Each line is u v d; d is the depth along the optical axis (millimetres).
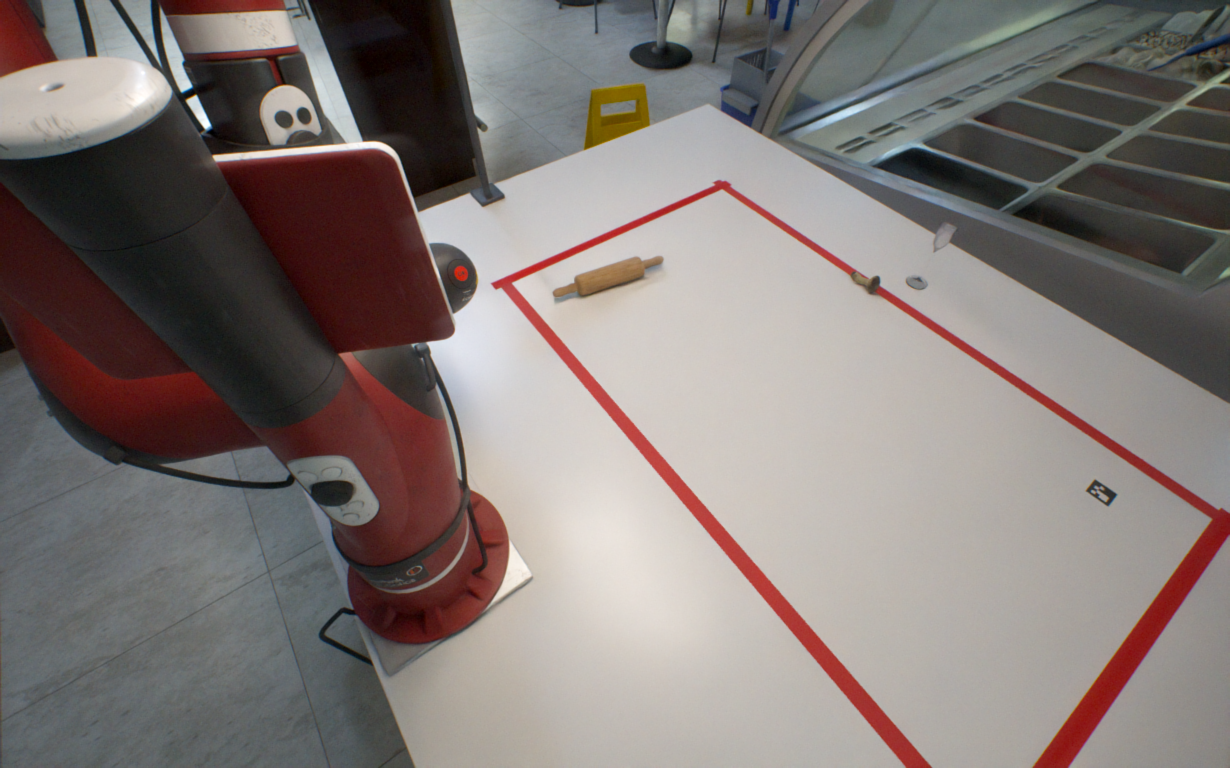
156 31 481
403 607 649
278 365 349
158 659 1331
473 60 3467
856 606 694
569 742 604
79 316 347
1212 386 994
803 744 603
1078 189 1453
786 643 667
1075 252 1082
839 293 1053
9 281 321
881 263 1108
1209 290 949
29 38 403
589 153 1366
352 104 2125
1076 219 1311
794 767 590
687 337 980
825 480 804
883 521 765
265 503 1586
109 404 436
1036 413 880
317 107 488
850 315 1016
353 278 361
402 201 329
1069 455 832
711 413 878
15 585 1439
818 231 1173
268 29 434
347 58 2013
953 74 1914
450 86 2298
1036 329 996
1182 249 1177
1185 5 2174
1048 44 2060
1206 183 1279
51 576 1454
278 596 1424
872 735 609
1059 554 737
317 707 1270
